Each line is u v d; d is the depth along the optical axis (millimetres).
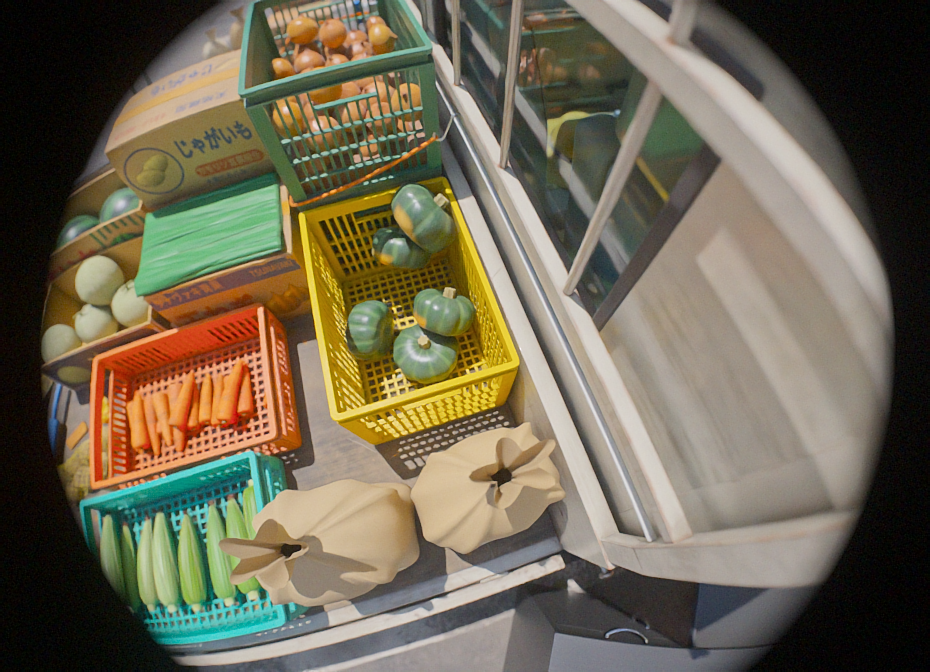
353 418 688
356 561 538
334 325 860
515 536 856
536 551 850
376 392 994
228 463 777
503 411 973
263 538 444
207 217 888
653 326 377
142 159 784
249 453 784
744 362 272
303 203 832
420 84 682
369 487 641
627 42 223
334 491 591
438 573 825
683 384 355
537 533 858
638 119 250
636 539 488
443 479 580
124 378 965
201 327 921
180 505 858
